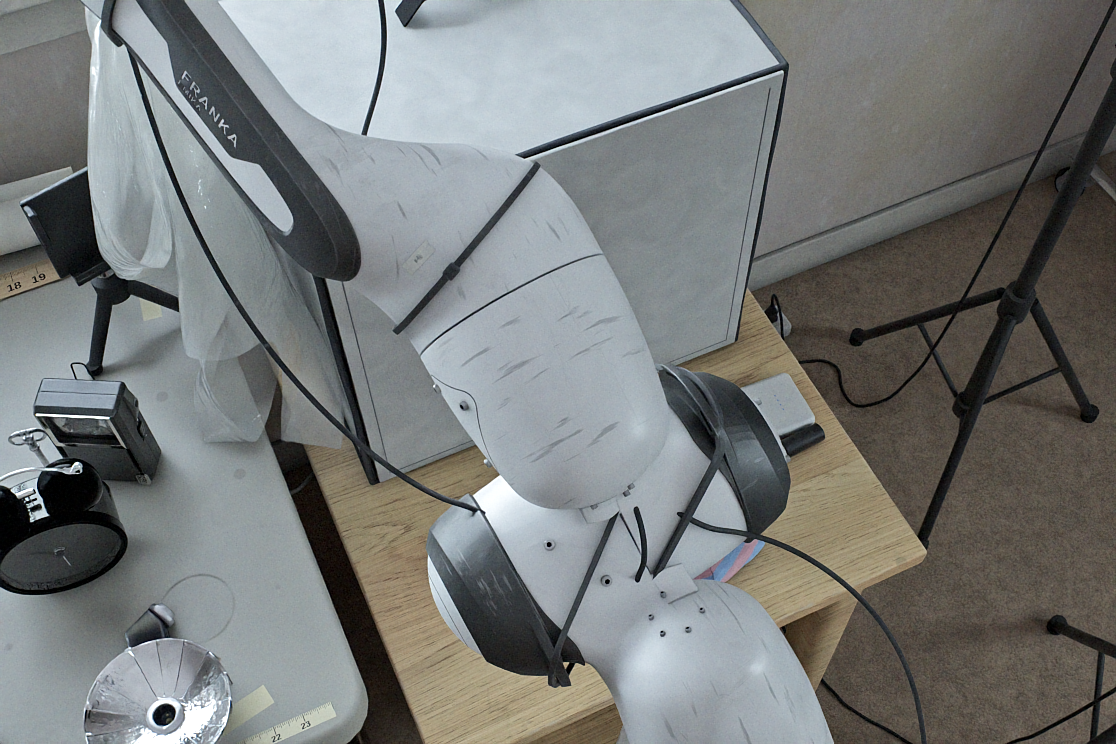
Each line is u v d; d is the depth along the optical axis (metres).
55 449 1.204
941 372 1.996
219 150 0.627
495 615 0.680
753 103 1.062
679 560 0.700
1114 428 2.068
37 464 1.195
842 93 1.904
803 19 1.733
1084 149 1.504
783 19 1.715
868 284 2.232
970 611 1.895
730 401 0.707
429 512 1.277
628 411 0.621
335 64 1.060
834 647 1.497
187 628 1.104
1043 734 1.793
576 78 1.049
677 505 0.688
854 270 2.250
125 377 1.249
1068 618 1.888
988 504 1.993
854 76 1.884
